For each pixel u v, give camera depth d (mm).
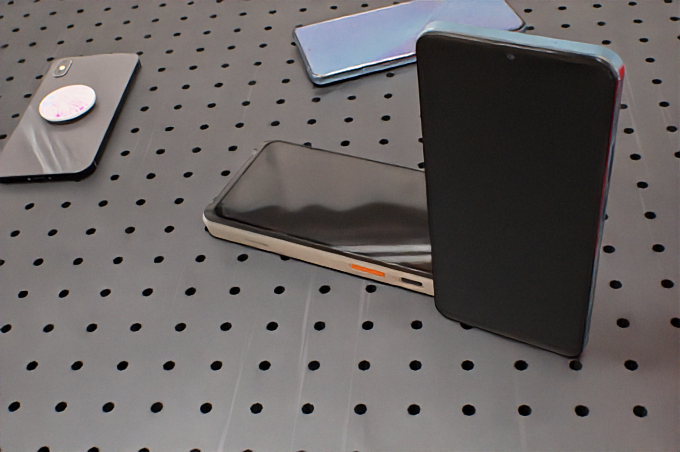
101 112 575
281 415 385
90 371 419
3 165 544
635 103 516
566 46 277
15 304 461
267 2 674
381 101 554
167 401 399
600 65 272
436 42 298
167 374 411
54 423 398
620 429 357
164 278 460
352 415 380
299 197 468
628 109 513
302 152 497
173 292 451
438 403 378
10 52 670
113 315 445
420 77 313
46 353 431
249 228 455
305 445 371
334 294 435
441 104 318
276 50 618
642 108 512
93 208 512
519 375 383
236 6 676
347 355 405
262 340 419
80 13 703
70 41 670
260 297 440
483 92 303
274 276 450
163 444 382
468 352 396
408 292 429
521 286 368
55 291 464
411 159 506
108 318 444
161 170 531
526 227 341
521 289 369
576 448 353
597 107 283
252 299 440
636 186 463
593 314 403
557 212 326
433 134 331
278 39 629
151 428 389
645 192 459
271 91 580
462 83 305
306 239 442
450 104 315
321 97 566
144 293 457
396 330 412
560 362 385
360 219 448
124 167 539
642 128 498
